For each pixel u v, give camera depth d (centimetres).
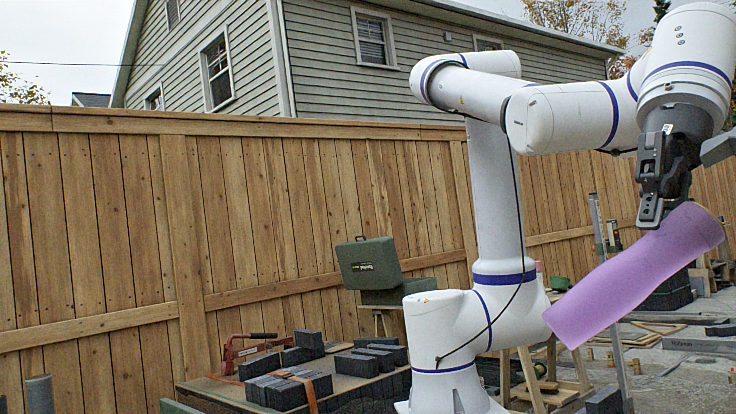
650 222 56.4
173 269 286.2
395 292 327.0
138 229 277.4
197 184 301.2
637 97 74.2
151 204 283.4
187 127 300.1
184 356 282.0
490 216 131.0
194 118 302.2
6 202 242.2
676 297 573.8
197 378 273.5
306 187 348.3
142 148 284.3
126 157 278.3
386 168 396.5
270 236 326.5
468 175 457.3
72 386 249.1
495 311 128.9
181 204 291.9
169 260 285.5
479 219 133.7
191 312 287.5
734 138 57.8
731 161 923.6
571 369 409.6
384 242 313.4
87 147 267.0
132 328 269.1
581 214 570.9
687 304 590.3
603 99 74.8
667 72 64.7
